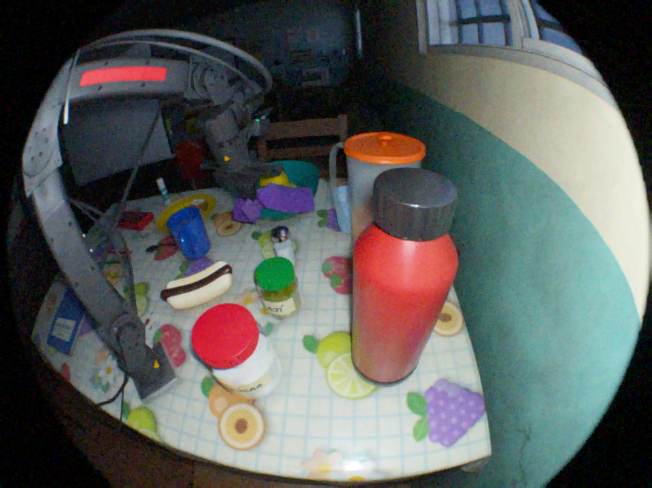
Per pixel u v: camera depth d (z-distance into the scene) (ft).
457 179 1.672
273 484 1.337
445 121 1.729
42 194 0.391
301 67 11.051
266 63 10.855
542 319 0.775
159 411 0.924
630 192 0.259
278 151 3.585
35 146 0.265
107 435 2.206
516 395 0.845
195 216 1.821
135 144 3.905
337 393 1.044
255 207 1.640
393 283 0.623
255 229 2.021
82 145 3.724
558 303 0.681
